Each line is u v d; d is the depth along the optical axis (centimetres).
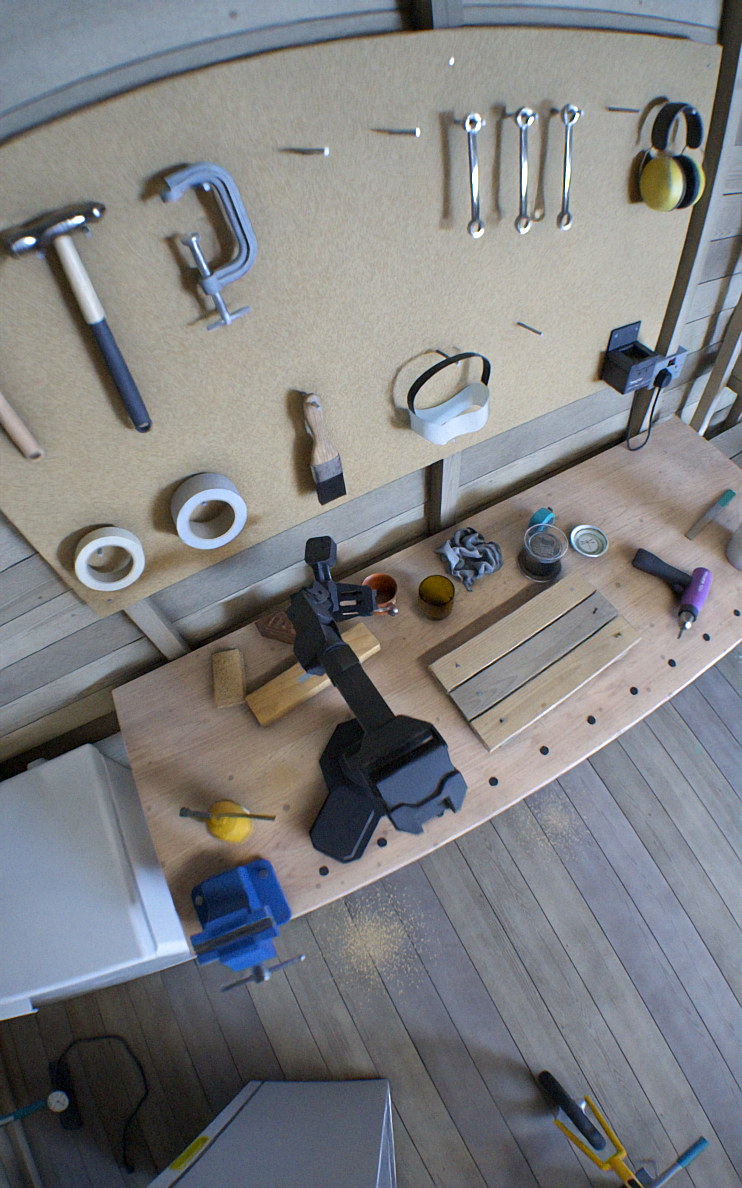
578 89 50.1
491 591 112.4
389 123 49.2
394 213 59.1
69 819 106.5
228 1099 126.7
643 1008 117.7
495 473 124.5
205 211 51.0
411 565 120.3
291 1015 140.6
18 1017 148.7
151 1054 138.0
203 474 79.5
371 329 72.4
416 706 101.8
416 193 57.7
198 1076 132.5
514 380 92.3
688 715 165.7
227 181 46.0
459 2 39.5
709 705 165.3
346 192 54.8
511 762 91.7
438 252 65.8
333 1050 132.0
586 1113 103.7
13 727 121.3
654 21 46.5
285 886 87.4
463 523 124.0
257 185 50.7
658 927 130.5
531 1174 96.3
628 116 54.7
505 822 162.6
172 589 108.3
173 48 39.6
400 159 53.3
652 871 140.9
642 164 61.2
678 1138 89.8
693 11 44.9
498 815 164.4
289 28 41.4
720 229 86.4
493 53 44.3
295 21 40.9
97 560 84.8
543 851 154.2
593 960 130.8
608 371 97.9
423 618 112.2
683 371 124.3
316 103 45.0
